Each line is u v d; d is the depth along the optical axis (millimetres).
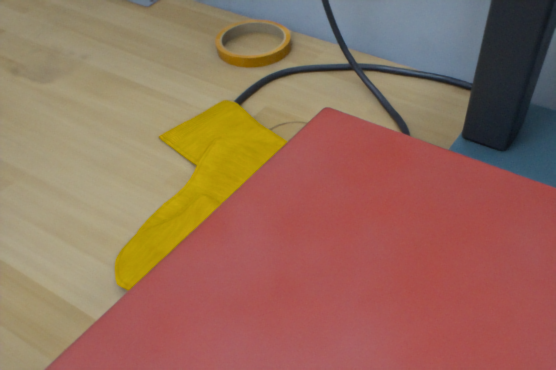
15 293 387
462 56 550
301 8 617
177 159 479
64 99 540
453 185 225
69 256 409
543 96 534
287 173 231
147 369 172
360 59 581
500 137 378
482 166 232
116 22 640
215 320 183
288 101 533
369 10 570
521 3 302
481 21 512
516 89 344
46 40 615
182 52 595
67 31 628
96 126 511
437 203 218
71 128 510
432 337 178
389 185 225
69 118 520
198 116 515
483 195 221
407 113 518
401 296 189
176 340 179
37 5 670
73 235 422
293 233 208
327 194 222
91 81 560
